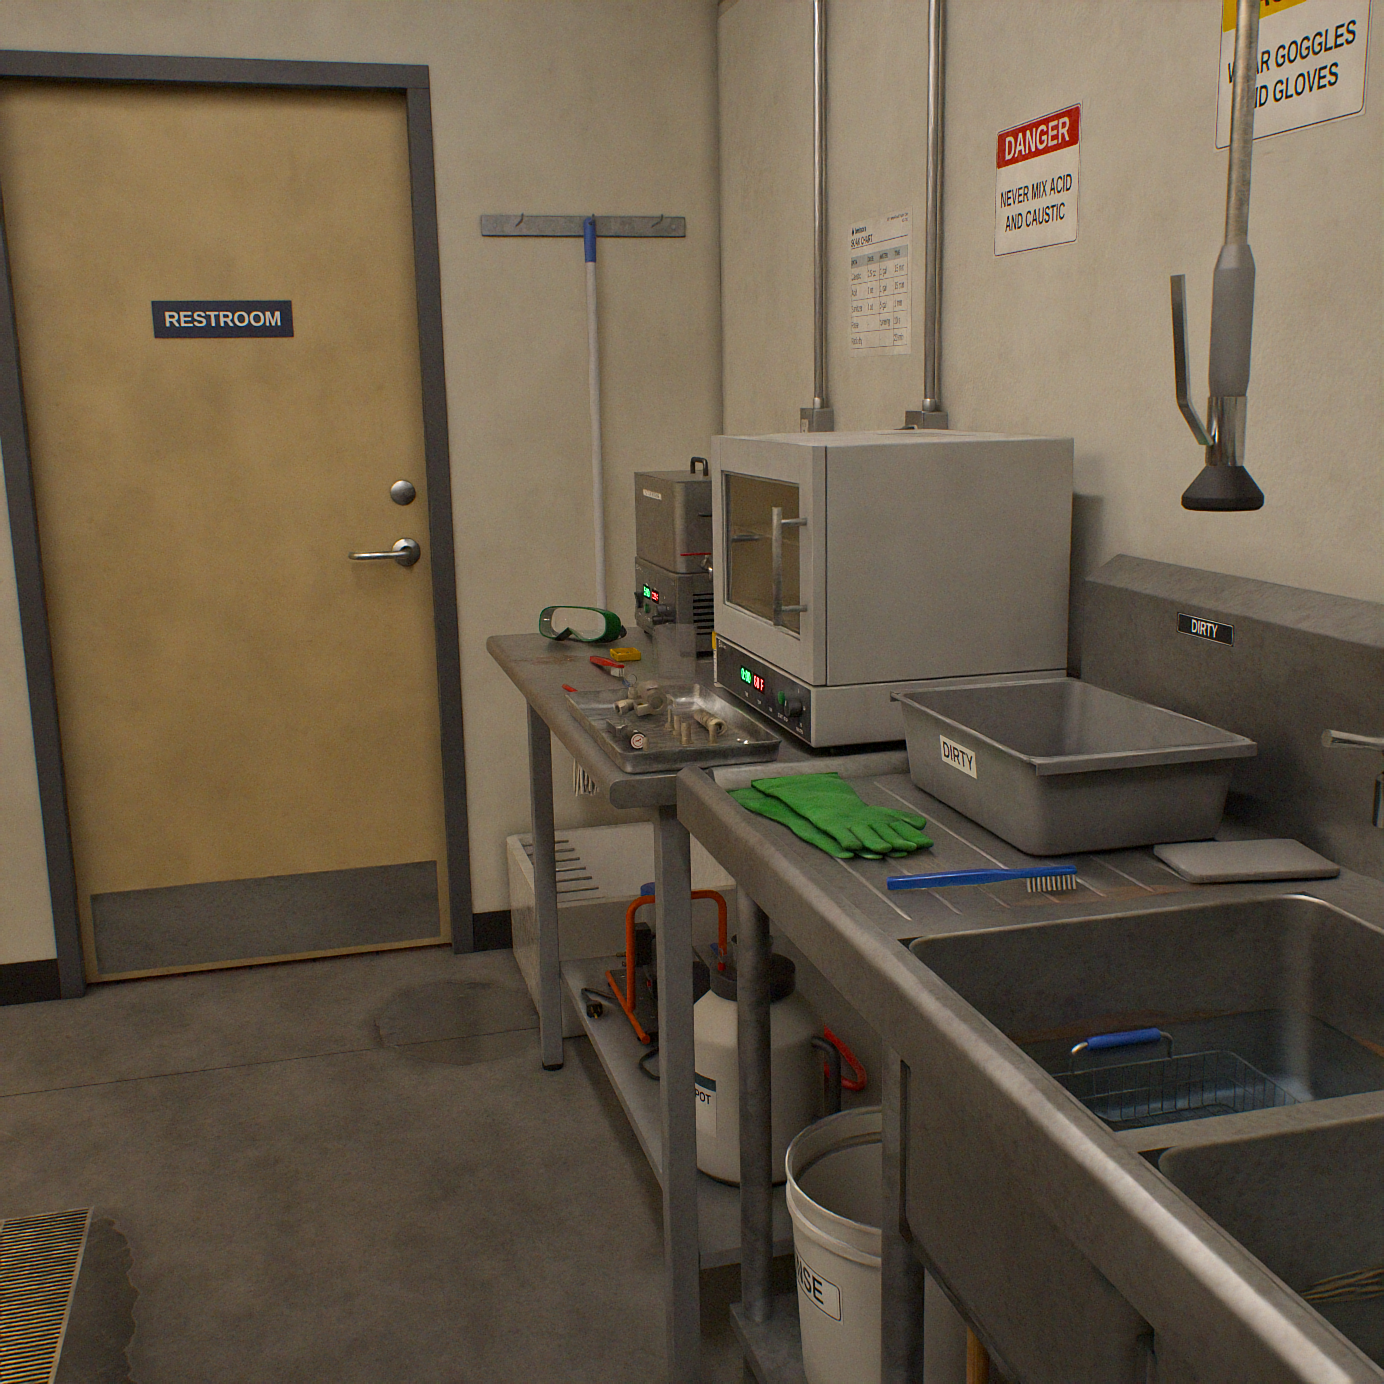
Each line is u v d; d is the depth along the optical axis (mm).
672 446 3656
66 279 3295
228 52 3244
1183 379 1091
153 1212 2599
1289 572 1631
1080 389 2028
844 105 2772
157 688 3504
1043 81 2067
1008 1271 1157
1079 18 1966
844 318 2847
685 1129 2010
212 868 3615
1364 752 1461
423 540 3598
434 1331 2254
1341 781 1496
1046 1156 966
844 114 2775
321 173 3387
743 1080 1873
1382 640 1437
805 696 1954
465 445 3528
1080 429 2035
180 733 3537
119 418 3375
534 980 3393
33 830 3441
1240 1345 772
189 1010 3445
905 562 1922
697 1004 2258
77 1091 3056
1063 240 2043
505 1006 3429
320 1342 2234
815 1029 2208
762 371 3350
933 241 2399
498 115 3410
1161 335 1835
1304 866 1473
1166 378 1831
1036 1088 1001
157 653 3490
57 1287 2388
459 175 3412
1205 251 1737
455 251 3441
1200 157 1734
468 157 3410
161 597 3469
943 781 1729
